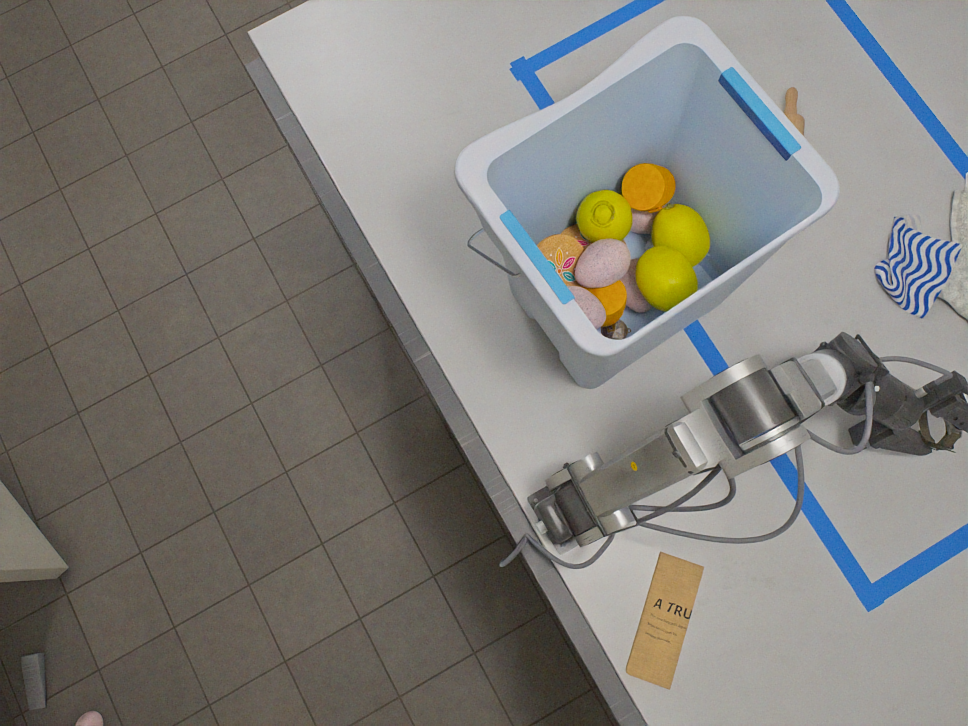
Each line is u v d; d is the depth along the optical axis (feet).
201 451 6.696
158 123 7.393
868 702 3.421
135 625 6.406
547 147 2.997
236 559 6.488
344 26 4.254
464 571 6.396
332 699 6.223
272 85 4.204
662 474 2.659
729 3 4.192
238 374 6.831
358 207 4.021
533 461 3.705
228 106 7.403
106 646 6.379
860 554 3.556
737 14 4.176
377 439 6.659
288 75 4.203
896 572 3.532
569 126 2.962
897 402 3.177
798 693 3.440
